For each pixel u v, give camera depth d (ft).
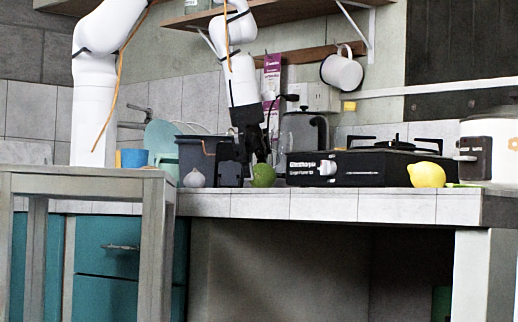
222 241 8.382
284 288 8.744
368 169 7.392
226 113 11.010
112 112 7.329
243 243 8.495
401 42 9.080
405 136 8.975
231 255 8.435
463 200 6.153
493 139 6.775
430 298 8.699
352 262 9.148
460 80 8.511
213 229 8.330
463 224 6.149
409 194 6.537
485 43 8.302
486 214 6.089
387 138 9.147
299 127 9.194
